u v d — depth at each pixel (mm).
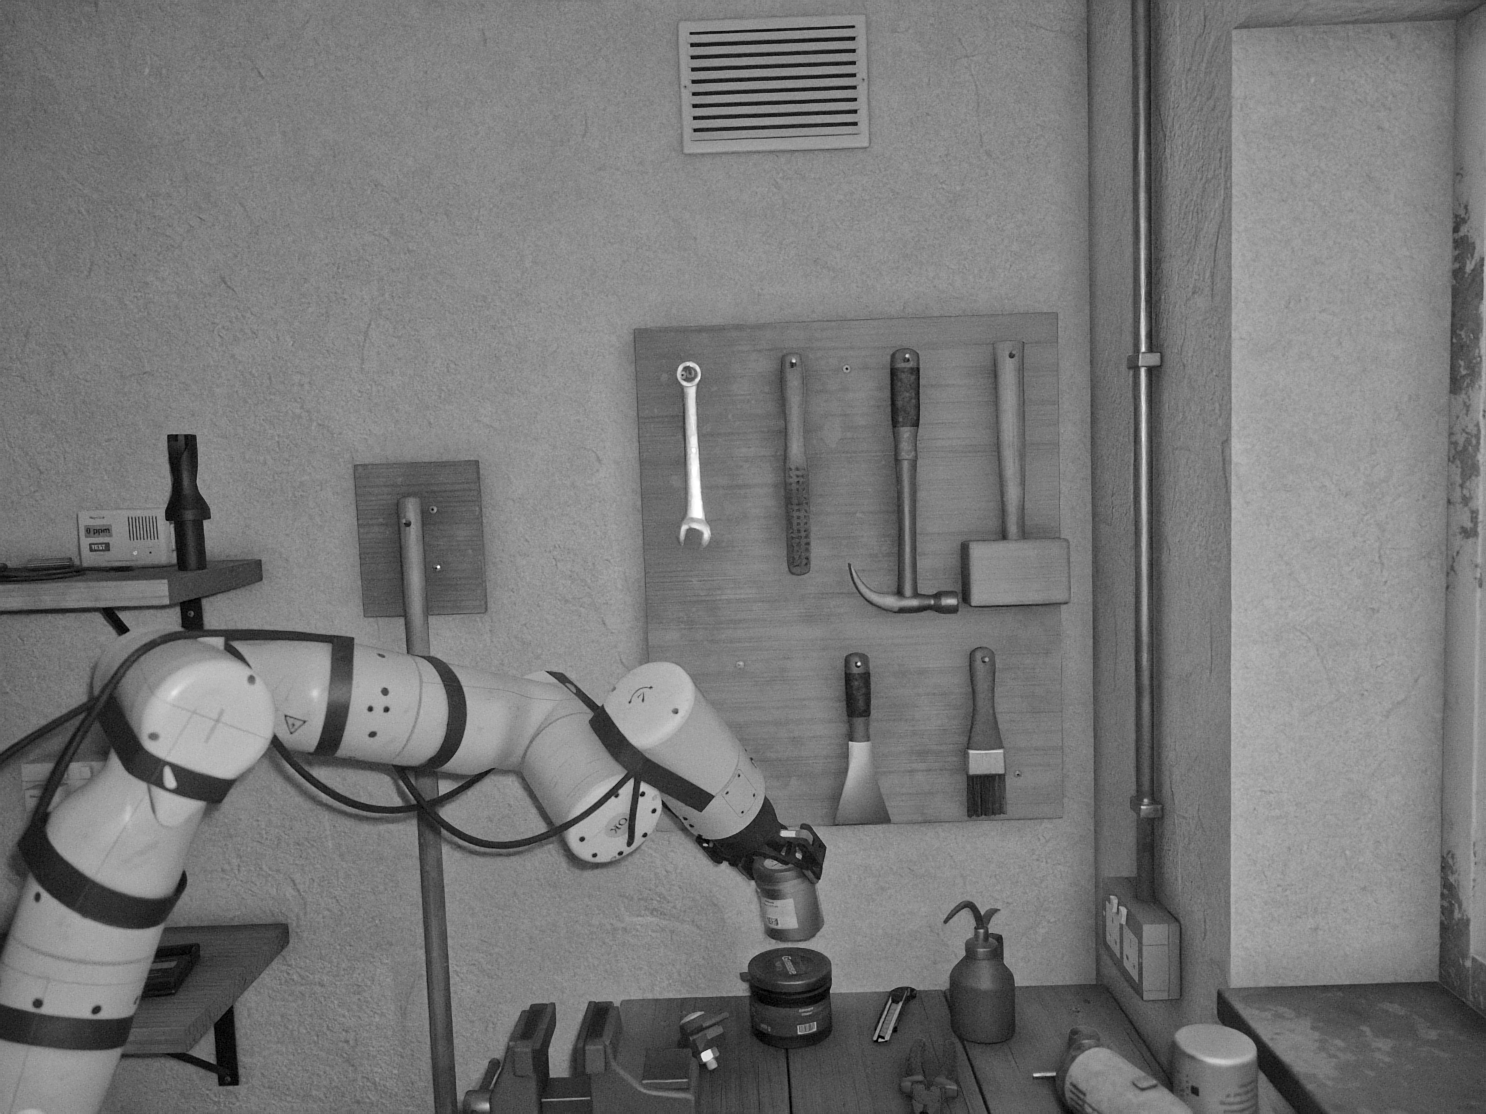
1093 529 1550
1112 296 1436
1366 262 1084
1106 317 1463
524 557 1568
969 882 1604
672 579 1534
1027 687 1543
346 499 1563
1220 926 1169
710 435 1517
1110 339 1450
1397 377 1094
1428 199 1079
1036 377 1506
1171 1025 1320
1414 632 1115
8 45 1513
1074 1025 1452
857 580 1475
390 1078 1636
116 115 1520
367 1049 1633
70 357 1549
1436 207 1079
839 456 1518
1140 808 1318
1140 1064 1356
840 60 1495
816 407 1512
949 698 1545
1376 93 1070
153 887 898
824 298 1534
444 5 1504
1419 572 1110
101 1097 906
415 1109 1640
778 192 1522
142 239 1534
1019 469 1466
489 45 1508
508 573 1570
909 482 1473
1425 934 1142
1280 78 1070
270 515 1566
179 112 1519
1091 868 1600
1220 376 1121
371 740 1056
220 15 1508
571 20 1505
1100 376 1496
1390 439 1099
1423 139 1074
